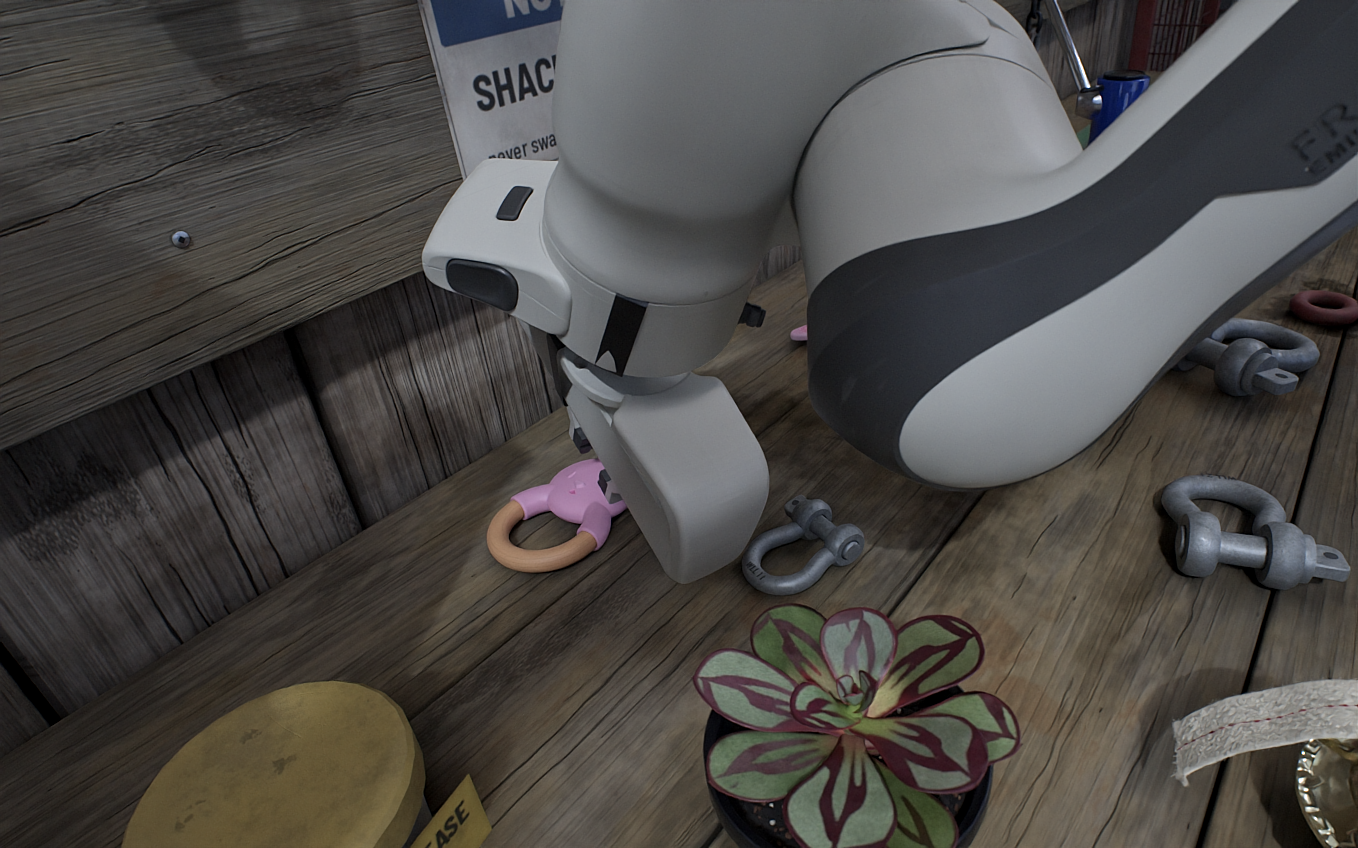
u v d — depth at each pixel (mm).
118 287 353
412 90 435
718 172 247
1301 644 361
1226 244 184
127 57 332
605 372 375
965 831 227
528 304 323
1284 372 514
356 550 484
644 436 351
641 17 214
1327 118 162
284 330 418
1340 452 475
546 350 433
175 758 282
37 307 332
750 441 362
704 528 351
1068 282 191
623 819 322
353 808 261
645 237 274
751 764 240
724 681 258
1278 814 297
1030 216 195
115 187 342
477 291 328
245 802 266
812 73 234
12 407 334
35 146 316
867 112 247
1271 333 578
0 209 313
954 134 227
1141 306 195
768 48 218
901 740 236
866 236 227
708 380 375
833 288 231
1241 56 164
